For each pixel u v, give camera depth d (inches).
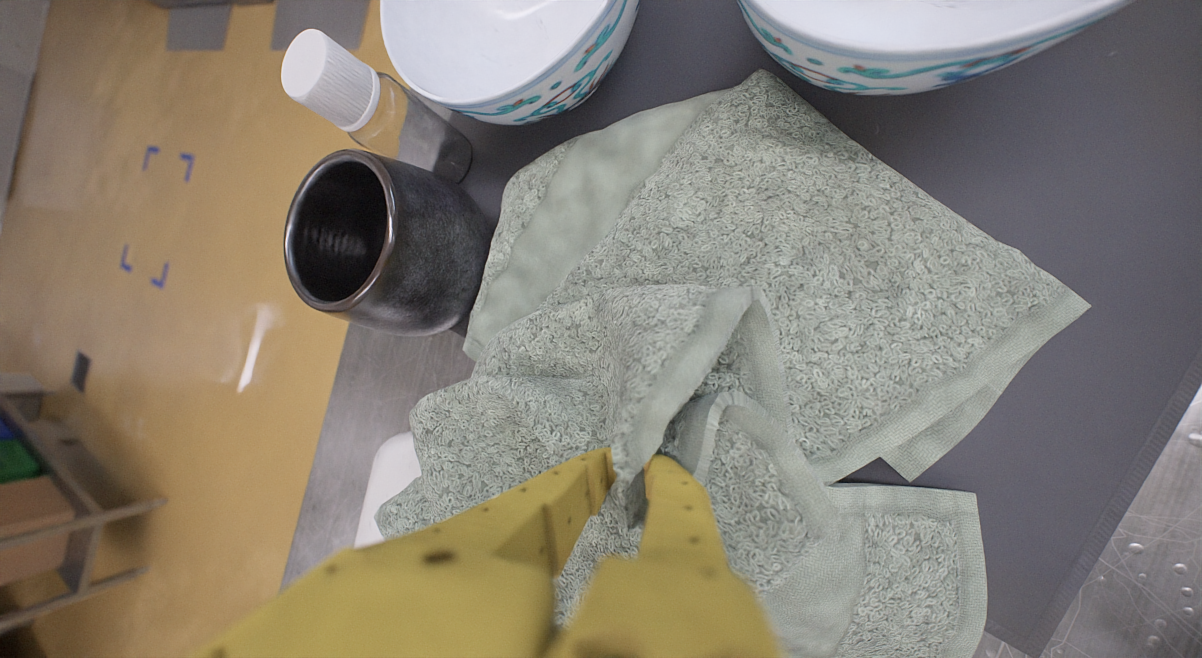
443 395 5.60
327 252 7.20
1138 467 4.40
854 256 4.77
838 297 4.69
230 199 75.71
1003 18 4.58
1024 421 4.79
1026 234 4.89
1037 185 4.88
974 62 3.55
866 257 4.76
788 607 4.57
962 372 4.45
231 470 69.63
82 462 93.19
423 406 5.79
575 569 5.28
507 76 7.54
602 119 7.29
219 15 80.89
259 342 68.94
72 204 106.22
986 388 4.57
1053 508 4.64
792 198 5.11
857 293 4.70
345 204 7.21
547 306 6.72
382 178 5.60
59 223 108.94
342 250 7.54
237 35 78.78
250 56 76.36
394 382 9.10
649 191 5.77
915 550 4.63
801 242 4.86
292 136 69.24
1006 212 4.98
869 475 5.35
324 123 65.96
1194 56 4.44
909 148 5.42
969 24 4.82
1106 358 4.55
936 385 4.45
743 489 4.29
